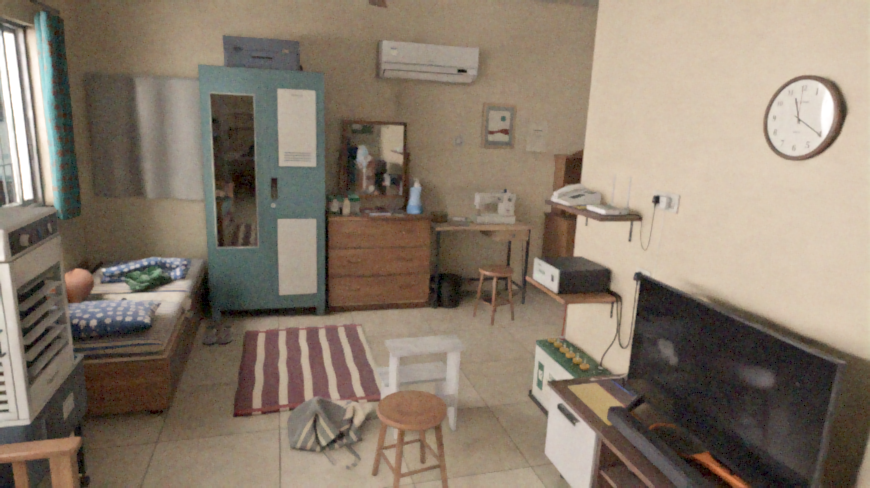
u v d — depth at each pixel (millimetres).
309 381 3508
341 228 4569
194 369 3608
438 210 5256
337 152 4875
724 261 2211
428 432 3000
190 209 4649
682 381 2117
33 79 3685
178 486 2483
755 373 1790
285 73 4149
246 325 4390
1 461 1709
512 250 5568
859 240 1694
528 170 5418
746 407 1827
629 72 2779
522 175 5413
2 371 1814
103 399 2925
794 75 1895
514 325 4648
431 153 5111
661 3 2539
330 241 4568
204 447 2779
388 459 2747
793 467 1663
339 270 4645
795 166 1899
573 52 5270
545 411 3221
